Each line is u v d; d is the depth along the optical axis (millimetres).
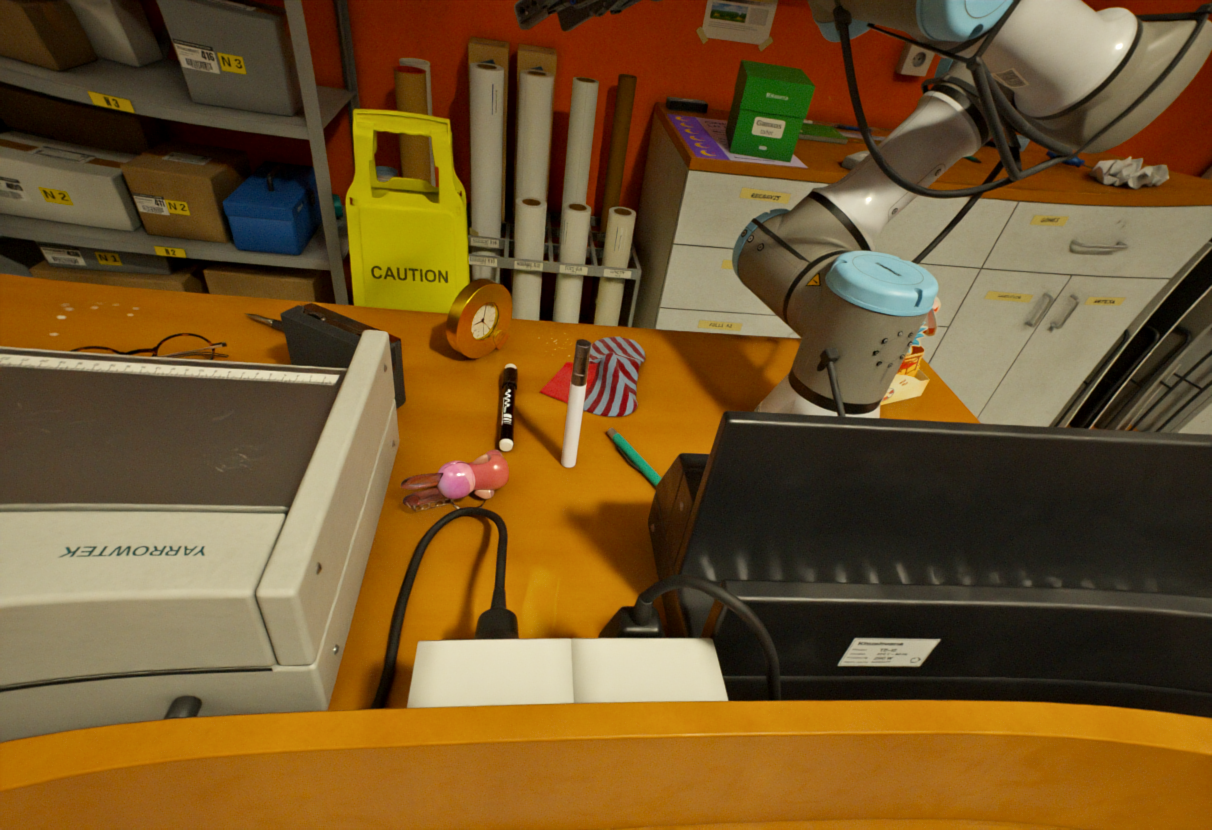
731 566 445
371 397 464
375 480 493
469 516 541
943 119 596
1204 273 2011
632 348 791
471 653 340
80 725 371
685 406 712
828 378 580
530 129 1817
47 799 276
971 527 438
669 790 344
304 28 1483
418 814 334
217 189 1757
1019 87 503
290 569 330
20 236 1740
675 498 462
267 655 350
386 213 1384
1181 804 384
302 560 335
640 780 333
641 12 1896
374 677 423
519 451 615
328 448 402
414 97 1682
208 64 1570
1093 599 385
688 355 801
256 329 719
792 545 435
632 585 506
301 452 452
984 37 446
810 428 368
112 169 1761
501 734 296
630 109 1955
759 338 859
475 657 338
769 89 1563
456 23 1875
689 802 357
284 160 2069
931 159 605
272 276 1910
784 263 619
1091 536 454
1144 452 403
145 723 283
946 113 594
